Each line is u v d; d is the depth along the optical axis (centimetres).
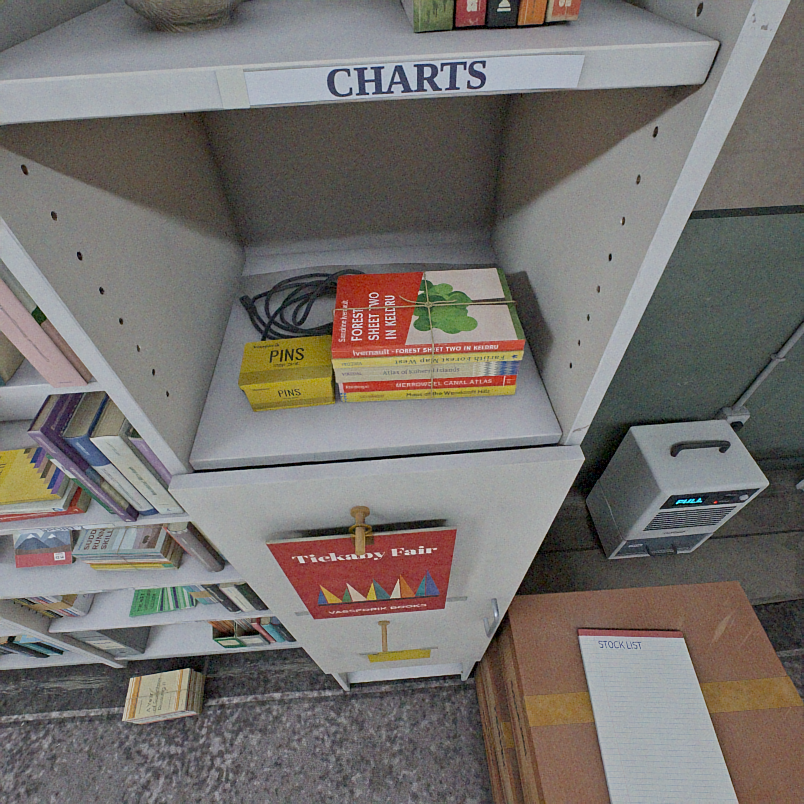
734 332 136.0
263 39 24.5
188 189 49.7
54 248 28.5
